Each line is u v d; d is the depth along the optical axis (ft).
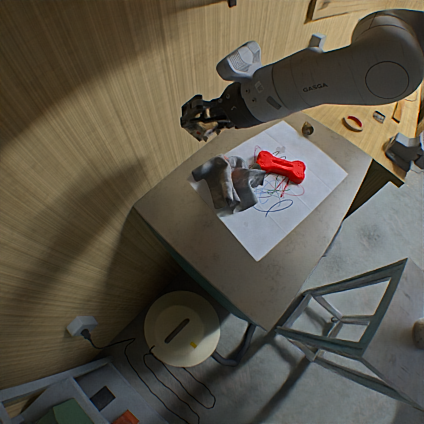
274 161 1.920
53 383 1.846
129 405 2.945
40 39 0.561
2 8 0.380
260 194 1.838
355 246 4.744
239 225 1.706
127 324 3.961
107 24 0.729
